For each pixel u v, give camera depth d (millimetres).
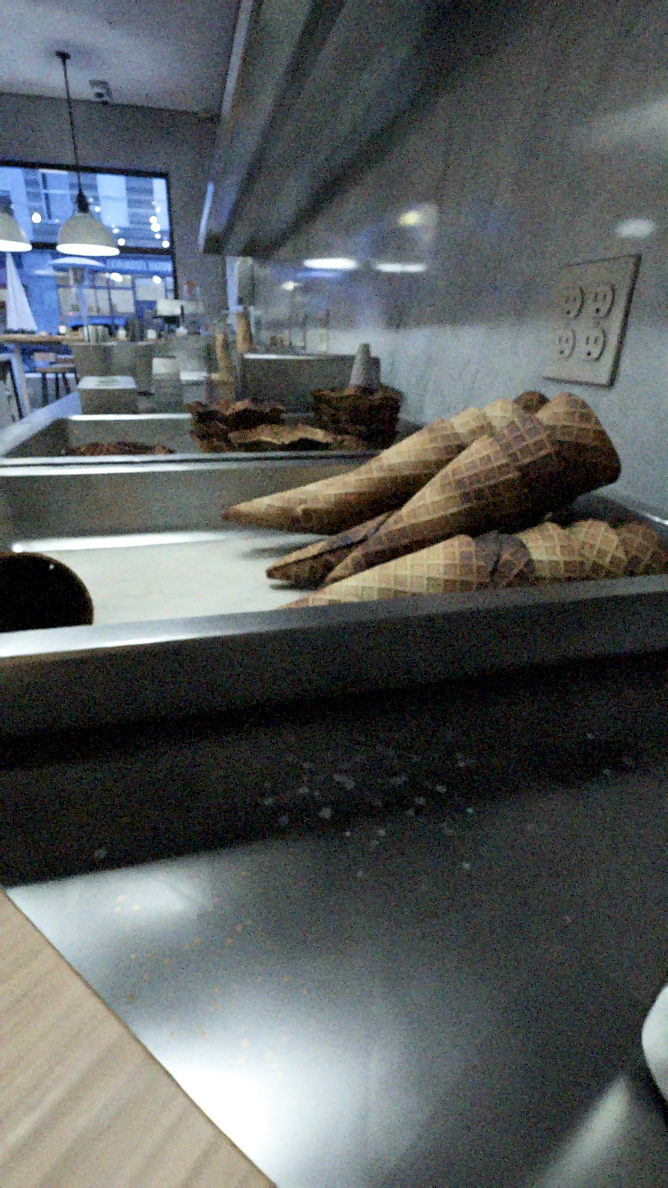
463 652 278
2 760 234
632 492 513
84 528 469
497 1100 132
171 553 452
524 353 657
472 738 257
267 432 664
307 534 505
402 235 977
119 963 160
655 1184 118
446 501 325
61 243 5119
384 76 935
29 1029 137
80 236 5062
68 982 148
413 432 784
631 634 304
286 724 263
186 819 209
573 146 543
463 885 187
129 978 156
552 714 276
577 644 297
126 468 464
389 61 882
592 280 529
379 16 678
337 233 1365
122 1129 120
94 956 161
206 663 241
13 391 4599
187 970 159
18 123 5555
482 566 285
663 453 474
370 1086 134
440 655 275
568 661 307
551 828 210
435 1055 141
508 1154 123
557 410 320
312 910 177
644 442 494
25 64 4847
